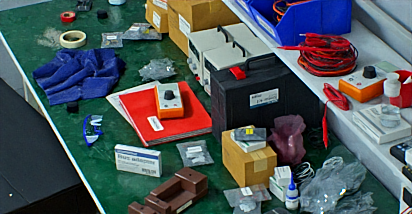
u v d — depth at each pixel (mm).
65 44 4389
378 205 3471
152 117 3893
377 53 3274
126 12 4634
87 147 3798
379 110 2964
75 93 4080
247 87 3636
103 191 3582
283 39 3297
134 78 4177
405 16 3230
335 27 3356
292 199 3443
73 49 4284
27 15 4641
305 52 3196
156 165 3615
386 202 3482
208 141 3804
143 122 3868
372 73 3062
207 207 3492
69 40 4445
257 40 4047
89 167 3697
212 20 4201
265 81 3653
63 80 4140
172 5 4309
